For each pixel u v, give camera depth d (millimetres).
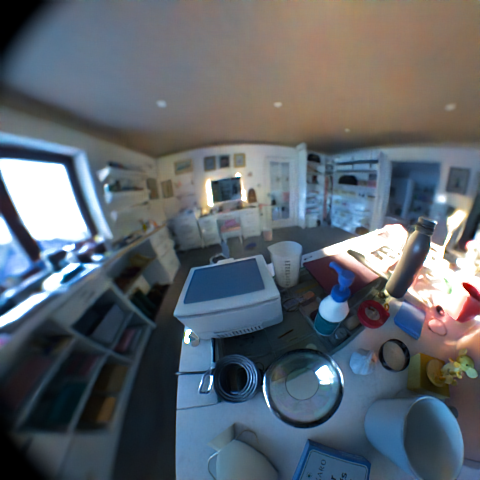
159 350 434
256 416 58
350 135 1614
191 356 118
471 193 548
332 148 2561
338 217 3426
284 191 3083
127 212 740
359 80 415
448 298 176
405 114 597
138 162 806
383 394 67
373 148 1868
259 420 54
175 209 1916
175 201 1853
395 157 1535
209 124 1027
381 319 195
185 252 2119
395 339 139
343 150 2569
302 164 2748
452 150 593
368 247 504
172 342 556
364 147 2021
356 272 365
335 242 2623
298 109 1016
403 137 1062
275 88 624
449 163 712
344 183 2639
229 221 2234
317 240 2720
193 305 135
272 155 2512
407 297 238
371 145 1813
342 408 65
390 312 213
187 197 1982
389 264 370
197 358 119
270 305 176
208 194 2221
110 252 372
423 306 192
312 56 275
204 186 2098
